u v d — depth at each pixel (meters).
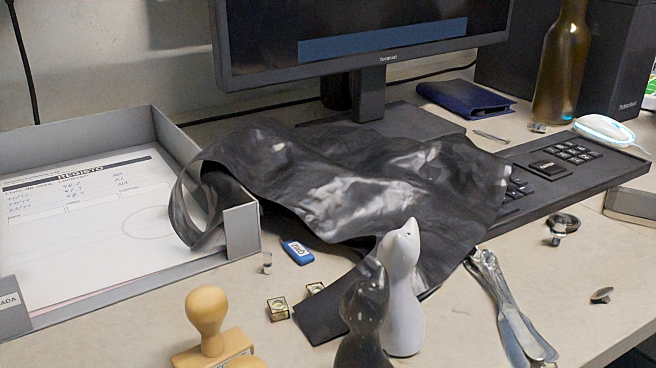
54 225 0.602
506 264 0.547
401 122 0.858
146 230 0.593
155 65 0.902
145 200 0.652
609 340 0.453
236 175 0.581
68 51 0.824
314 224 0.556
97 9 0.822
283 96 1.008
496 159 0.638
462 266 0.544
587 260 0.552
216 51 0.657
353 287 0.348
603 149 0.759
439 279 0.499
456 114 0.923
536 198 0.637
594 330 0.464
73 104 0.858
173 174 0.712
